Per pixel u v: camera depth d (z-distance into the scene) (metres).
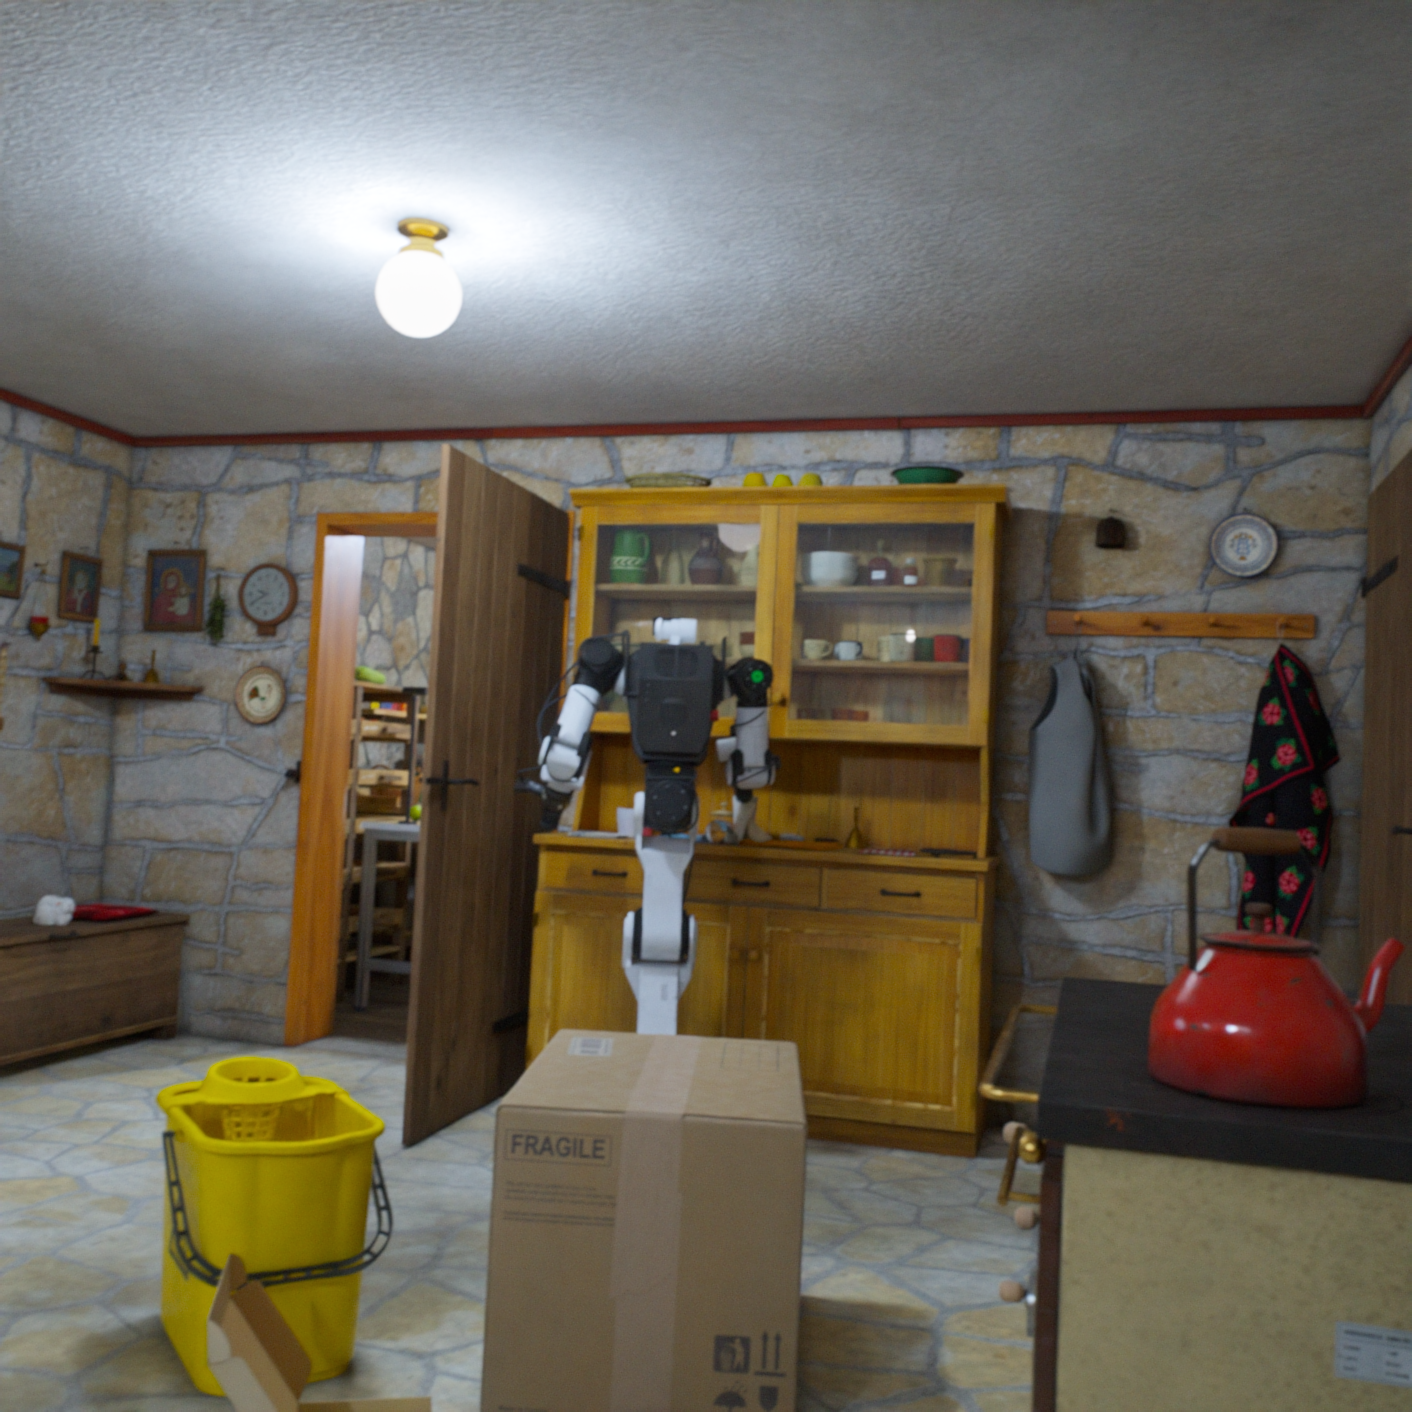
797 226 3.116
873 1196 3.643
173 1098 2.579
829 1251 3.202
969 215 3.011
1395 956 1.367
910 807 4.585
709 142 2.723
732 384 4.393
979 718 4.261
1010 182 2.838
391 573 7.601
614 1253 2.265
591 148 2.774
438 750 3.983
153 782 5.434
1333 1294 1.168
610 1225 2.268
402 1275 2.926
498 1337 2.266
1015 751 4.539
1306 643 4.316
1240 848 1.330
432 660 3.956
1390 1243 1.159
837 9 2.233
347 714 5.468
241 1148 2.317
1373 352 3.791
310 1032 5.280
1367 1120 1.212
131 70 2.544
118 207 3.192
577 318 3.822
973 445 4.640
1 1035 4.400
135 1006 5.009
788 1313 2.246
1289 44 2.273
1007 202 2.936
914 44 2.328
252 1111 2.618
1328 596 4.308
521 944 4.662
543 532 4.737
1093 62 2.358
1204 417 4.416
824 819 4.661
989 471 4.621
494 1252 2.274
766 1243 2.254
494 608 4.346
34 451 5.060
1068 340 3.812
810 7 2.231
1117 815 4.437
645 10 2.263
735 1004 4.241
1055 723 4.342
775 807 4.709
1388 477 3.807
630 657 3.847
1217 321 3.604
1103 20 2.228
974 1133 4.062
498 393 4.630
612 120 2.650
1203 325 3.640
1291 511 4.353
